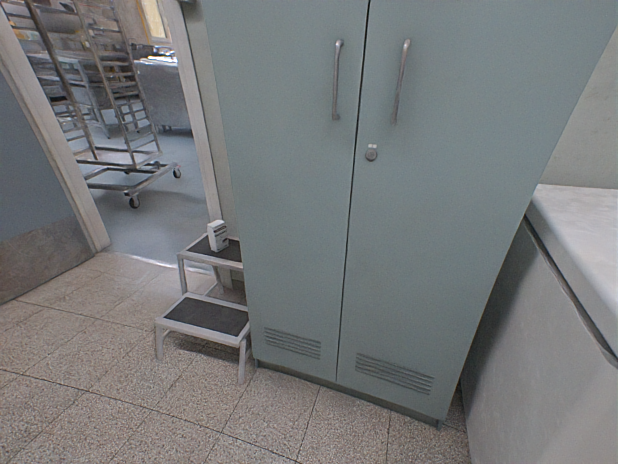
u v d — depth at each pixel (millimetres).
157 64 4407
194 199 2965
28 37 6313
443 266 864
